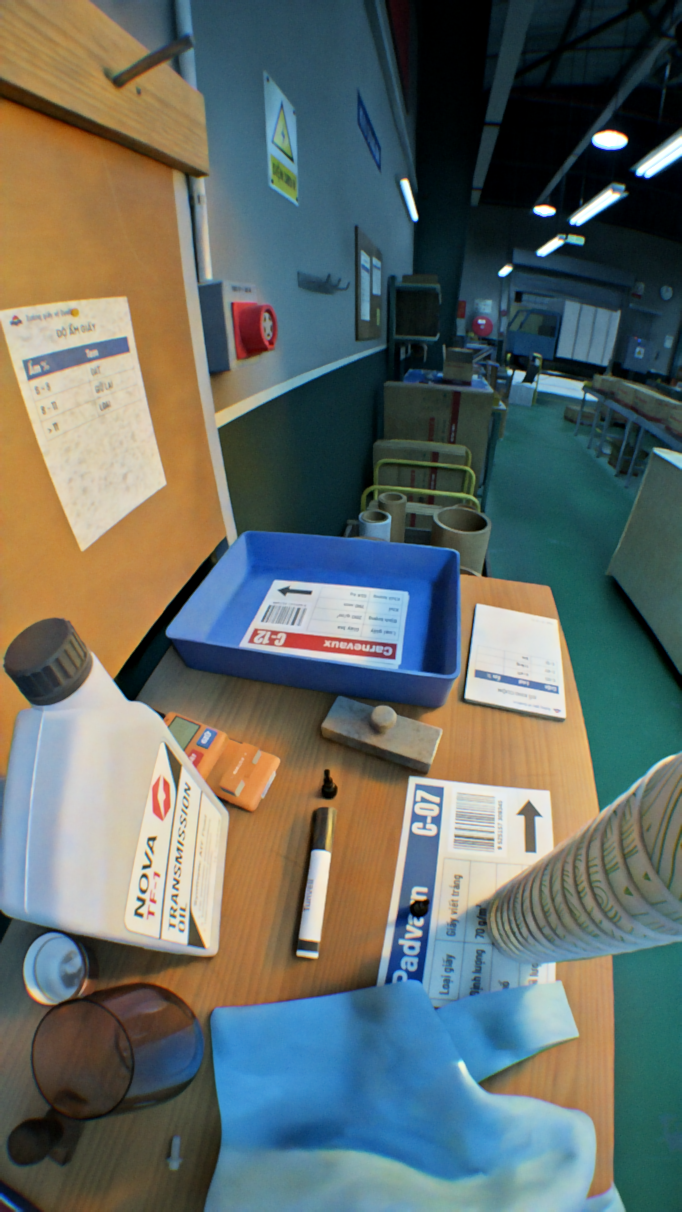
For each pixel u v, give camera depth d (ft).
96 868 0.452
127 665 1.526
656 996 2.306
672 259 17.350
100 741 0.530
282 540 2.026
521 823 1.111
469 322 25.204
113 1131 0.447
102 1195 0.335
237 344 1.492
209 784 1.183
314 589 1.972
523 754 1.297
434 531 3.704
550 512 9.458
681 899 0.322
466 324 25.366
